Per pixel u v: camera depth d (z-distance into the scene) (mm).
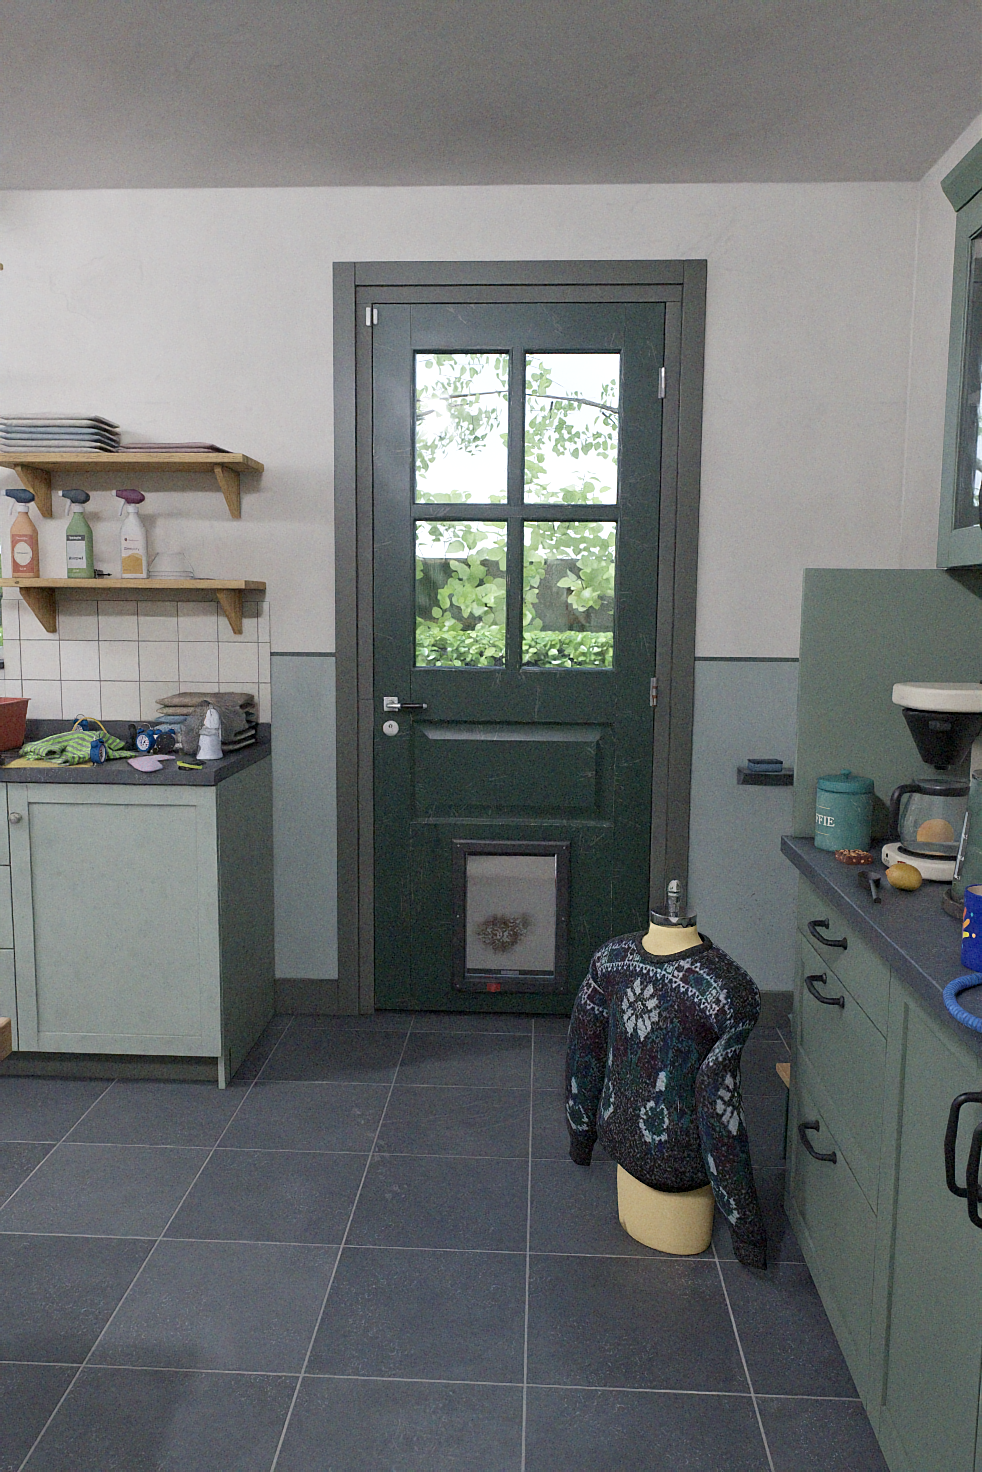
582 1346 2047
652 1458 1780
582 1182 2629
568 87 2714
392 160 3170
